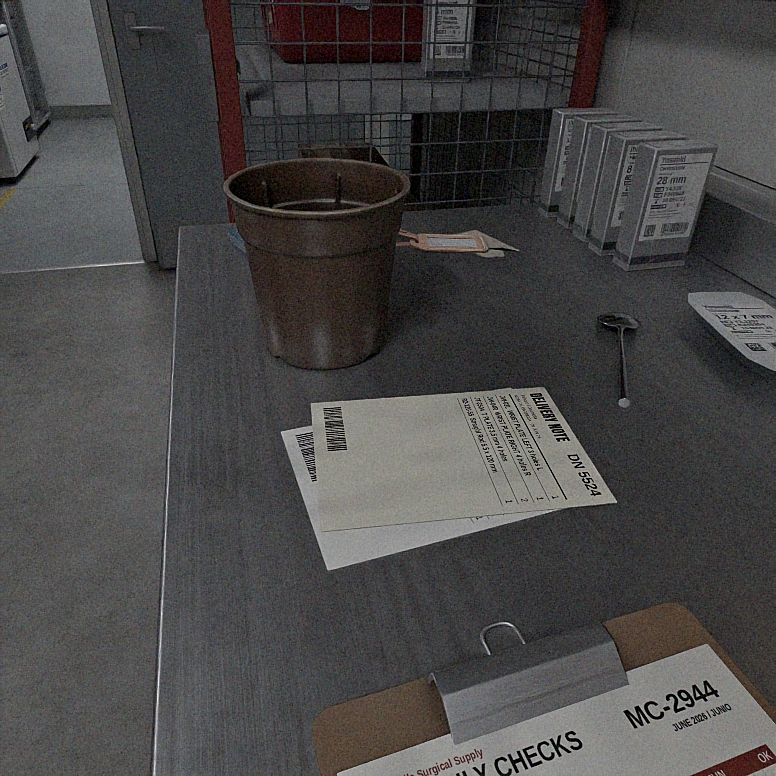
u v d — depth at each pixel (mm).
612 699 323
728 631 363
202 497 445
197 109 2686
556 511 441
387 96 1027
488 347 630
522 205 1013
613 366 605
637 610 374
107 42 2575
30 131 4490
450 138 1697
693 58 868
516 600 378
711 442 509
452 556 405
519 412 535
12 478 1789
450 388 567
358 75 1218
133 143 2799
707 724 313
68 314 2622
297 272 524
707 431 522
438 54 1134
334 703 323
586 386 575
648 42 952
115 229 3463
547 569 398
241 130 959
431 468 472
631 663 341
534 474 469
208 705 321
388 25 1347
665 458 491
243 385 565
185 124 2702
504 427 517
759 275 755
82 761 1161
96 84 5712
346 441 497
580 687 324
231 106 937
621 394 548
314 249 506
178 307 690
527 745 303
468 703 311
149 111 2635
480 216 964
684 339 652
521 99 1074
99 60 5619
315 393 556
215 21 875
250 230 518
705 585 390
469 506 440
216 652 345
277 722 314
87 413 2053
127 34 2466
